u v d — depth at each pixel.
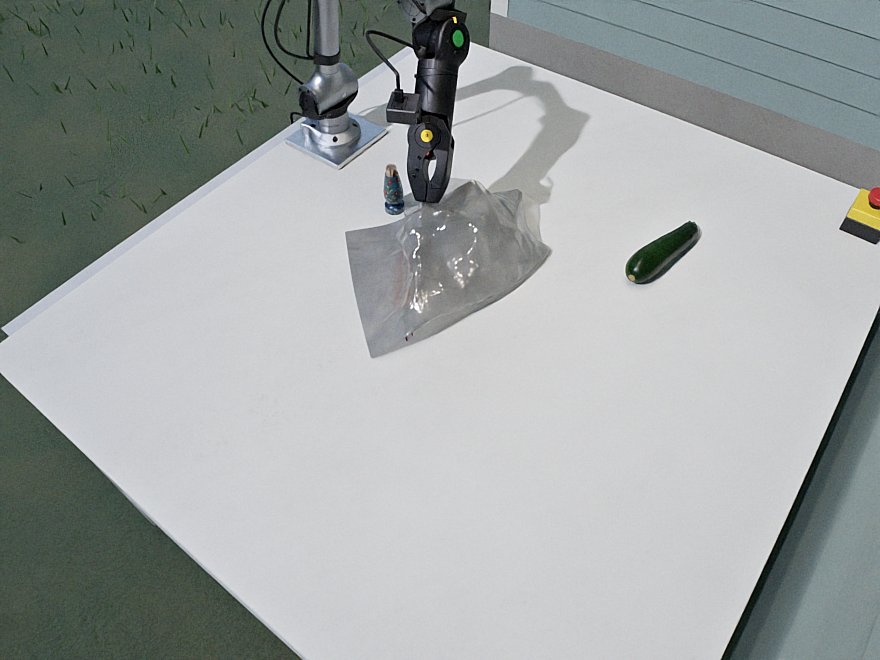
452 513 0.880
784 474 0.902
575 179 1.292
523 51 2.823
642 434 0.946
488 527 0.867
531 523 0.869
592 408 0.974
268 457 0.936
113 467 0.931
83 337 1.077
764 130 2.385
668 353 1.032
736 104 2.388
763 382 0.995
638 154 1.337
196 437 0.958
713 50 2.313
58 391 1.012
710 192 1.262
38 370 1.037
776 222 1.208
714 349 1.035
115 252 1.201
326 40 1.178
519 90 1.486
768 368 1.010
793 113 2.280
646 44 2.459
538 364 1.025
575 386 0.998
